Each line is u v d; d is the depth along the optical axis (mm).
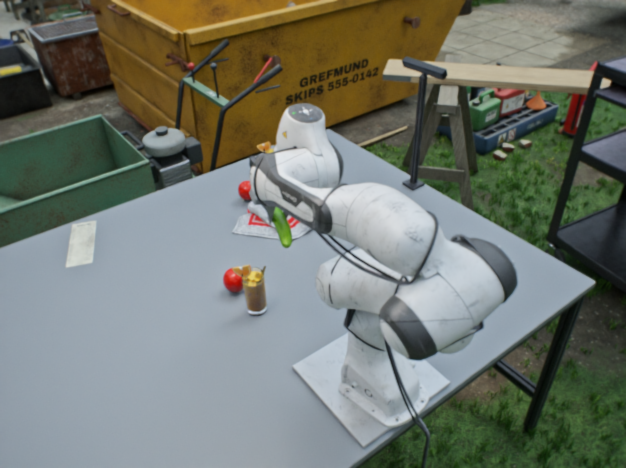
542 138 3880
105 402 1283
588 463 1914
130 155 2563
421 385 1273
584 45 5452
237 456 1163
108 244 1778
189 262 1693
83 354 1404
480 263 763
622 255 2523
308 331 1447
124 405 1275
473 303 747
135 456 1170
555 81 2681
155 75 3347
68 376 1348
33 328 1483
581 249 2567
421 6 3827
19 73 4301
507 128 3743
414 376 1223
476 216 1849
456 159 2803
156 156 2639
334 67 3647
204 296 1567
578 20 6136
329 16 3367
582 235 2653
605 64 2146
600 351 2315
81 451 1183
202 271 1656
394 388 1191
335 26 3444
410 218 765
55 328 1481
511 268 768
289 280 1613
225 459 1159
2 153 2546
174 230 1831
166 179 2704
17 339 1452
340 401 1253
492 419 2065
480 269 759
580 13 6355
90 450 1184
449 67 2874
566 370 2240
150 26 3097
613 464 1909
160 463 1155
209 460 1158
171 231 1827
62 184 2794
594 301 2556
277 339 1427
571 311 1630
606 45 5438
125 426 1230
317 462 1148
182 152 2830
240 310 1517
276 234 1788
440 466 1920
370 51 3772
